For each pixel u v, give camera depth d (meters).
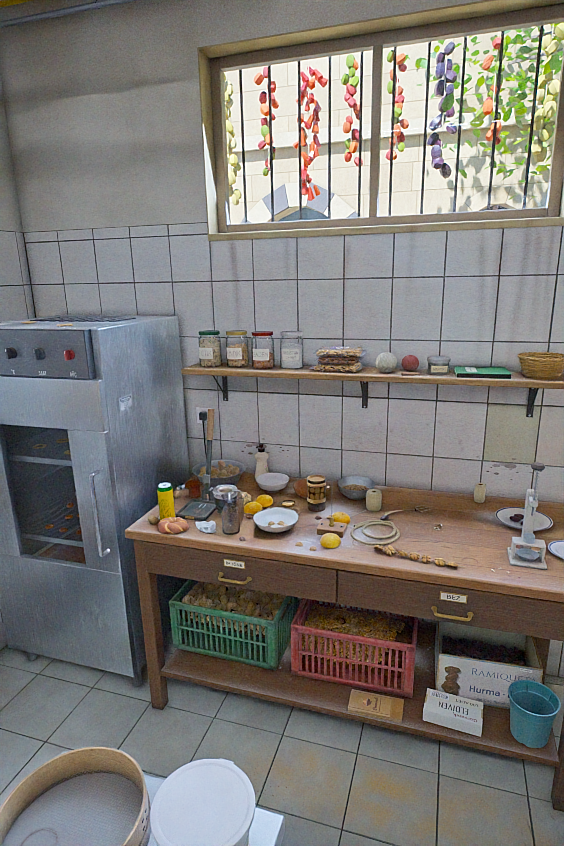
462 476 2.267
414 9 1.866
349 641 2.033
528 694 1.890
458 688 1.991
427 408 2.233
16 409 2.070
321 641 2.139
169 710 2.247
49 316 2.574
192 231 2.336
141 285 2.483
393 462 2.343
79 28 2.243
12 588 2.359
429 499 2.219
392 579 1.725
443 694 1.974
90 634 2.287
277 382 2.407
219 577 1.900
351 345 2.259
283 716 2.204
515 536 1.897
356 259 2.157
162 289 2.456
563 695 2.279
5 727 2.181
